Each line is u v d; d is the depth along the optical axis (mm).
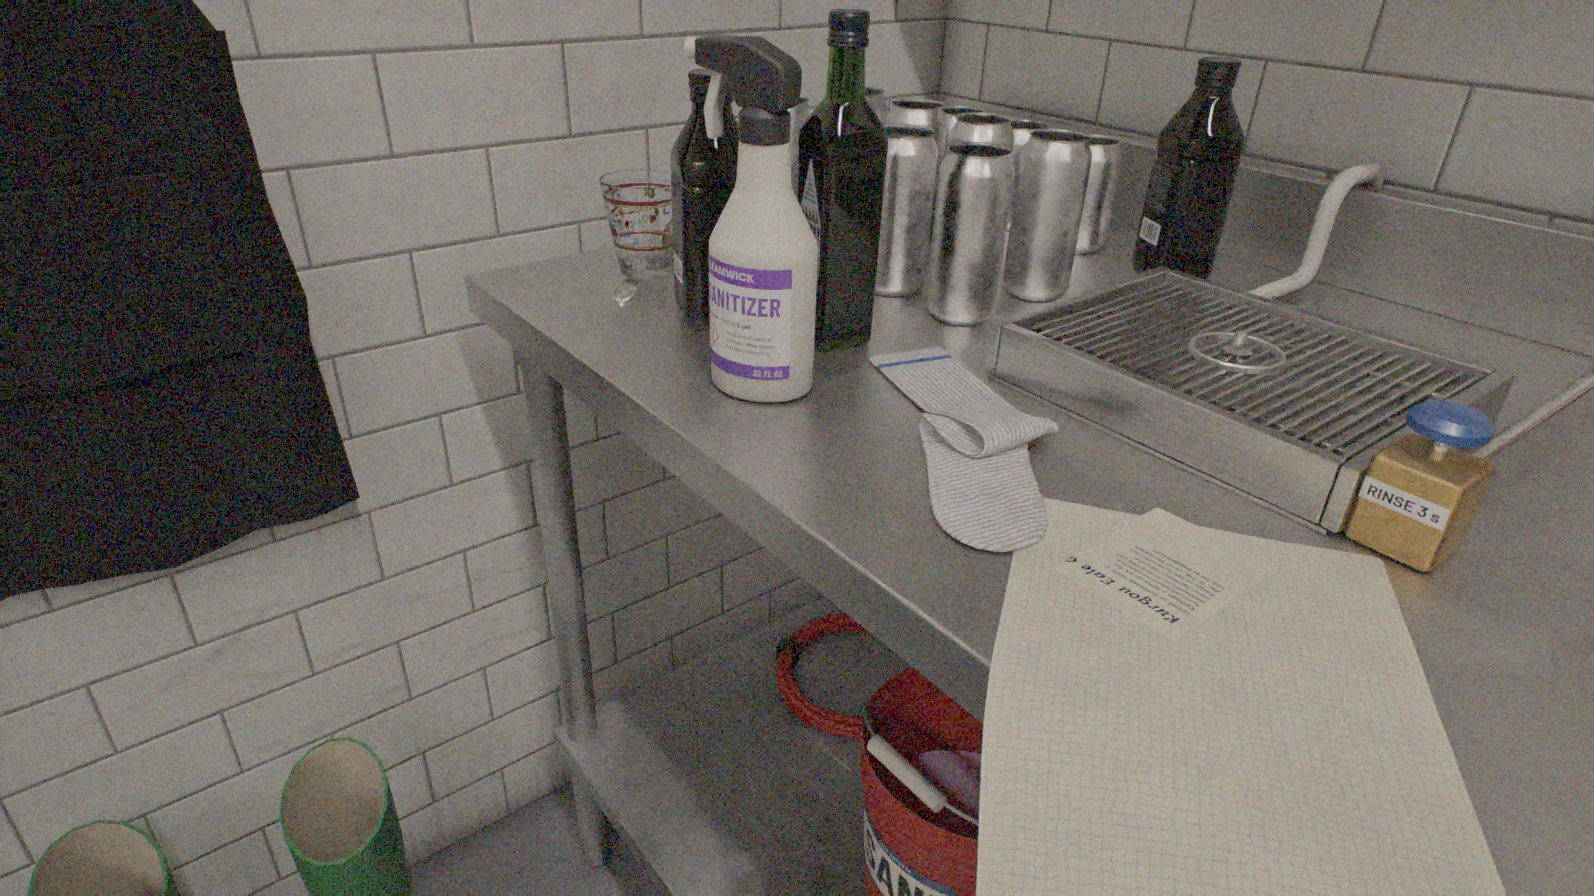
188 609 1046
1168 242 964
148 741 1079
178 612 1041
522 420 1206
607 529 1366
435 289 1069
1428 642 517
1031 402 756
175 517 939
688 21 1128
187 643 1061
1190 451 660
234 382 932
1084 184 894
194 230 855
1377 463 569
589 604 1403
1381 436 632
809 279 705
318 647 1160
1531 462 691
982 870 444
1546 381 812
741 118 663
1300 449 599
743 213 685
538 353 876
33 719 996
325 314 1008
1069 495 637
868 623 570
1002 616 525
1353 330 774
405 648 1237
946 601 536
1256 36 1048
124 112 798
